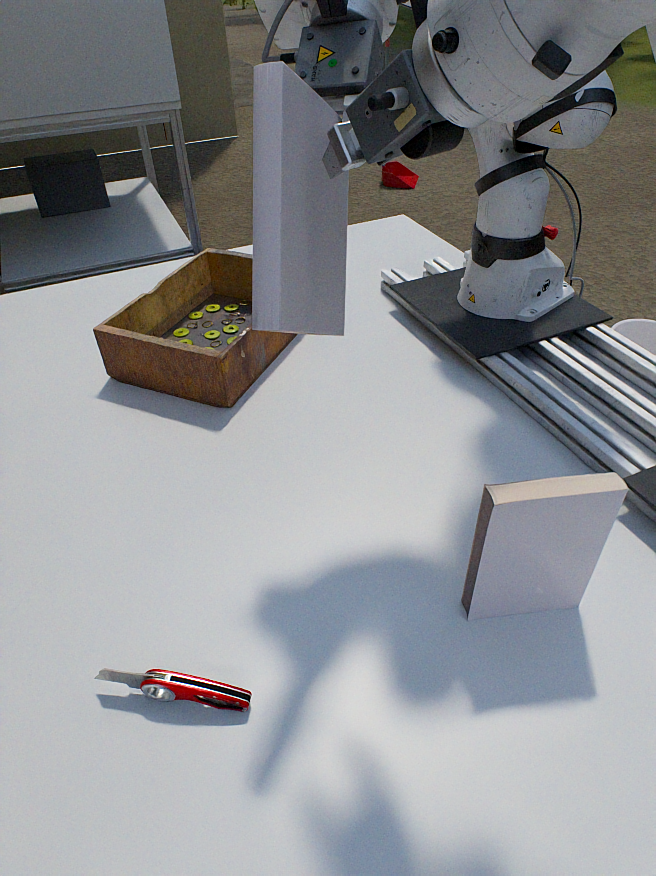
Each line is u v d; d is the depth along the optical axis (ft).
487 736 1.873
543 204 3.208
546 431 2.980
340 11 1.671
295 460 2.863
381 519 2.566
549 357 3.313
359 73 1.671
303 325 1.603
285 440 2.977
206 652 2.114
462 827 1.687
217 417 3.130
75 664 2.091
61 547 2.492
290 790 1.770
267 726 1.913
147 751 1.864
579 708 1.932
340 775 1.797
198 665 2.077
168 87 8.655
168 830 1.699
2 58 7.726
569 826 1.682
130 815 1.730
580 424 2.808
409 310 3.908
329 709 1.950
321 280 1.684
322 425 3.059
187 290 3.870
